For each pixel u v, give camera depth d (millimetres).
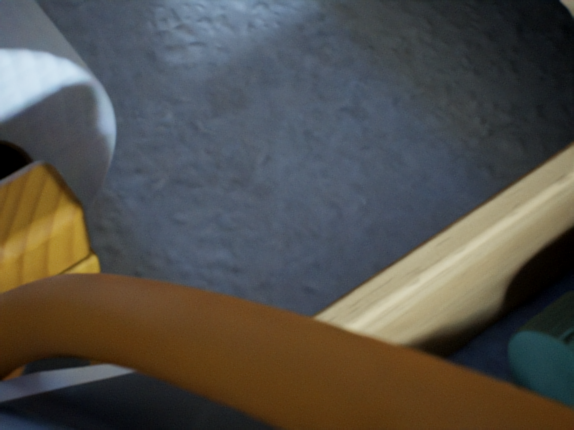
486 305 295
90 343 55
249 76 358
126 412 56
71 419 55
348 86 357
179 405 57
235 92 355
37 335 60
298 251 328
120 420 55
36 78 209
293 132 348
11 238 189
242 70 359
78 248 200
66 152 232
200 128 348
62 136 227
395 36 368
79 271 206
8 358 66
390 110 353
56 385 64
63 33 364
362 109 353
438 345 294
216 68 359
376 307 245
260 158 343
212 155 343
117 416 55
